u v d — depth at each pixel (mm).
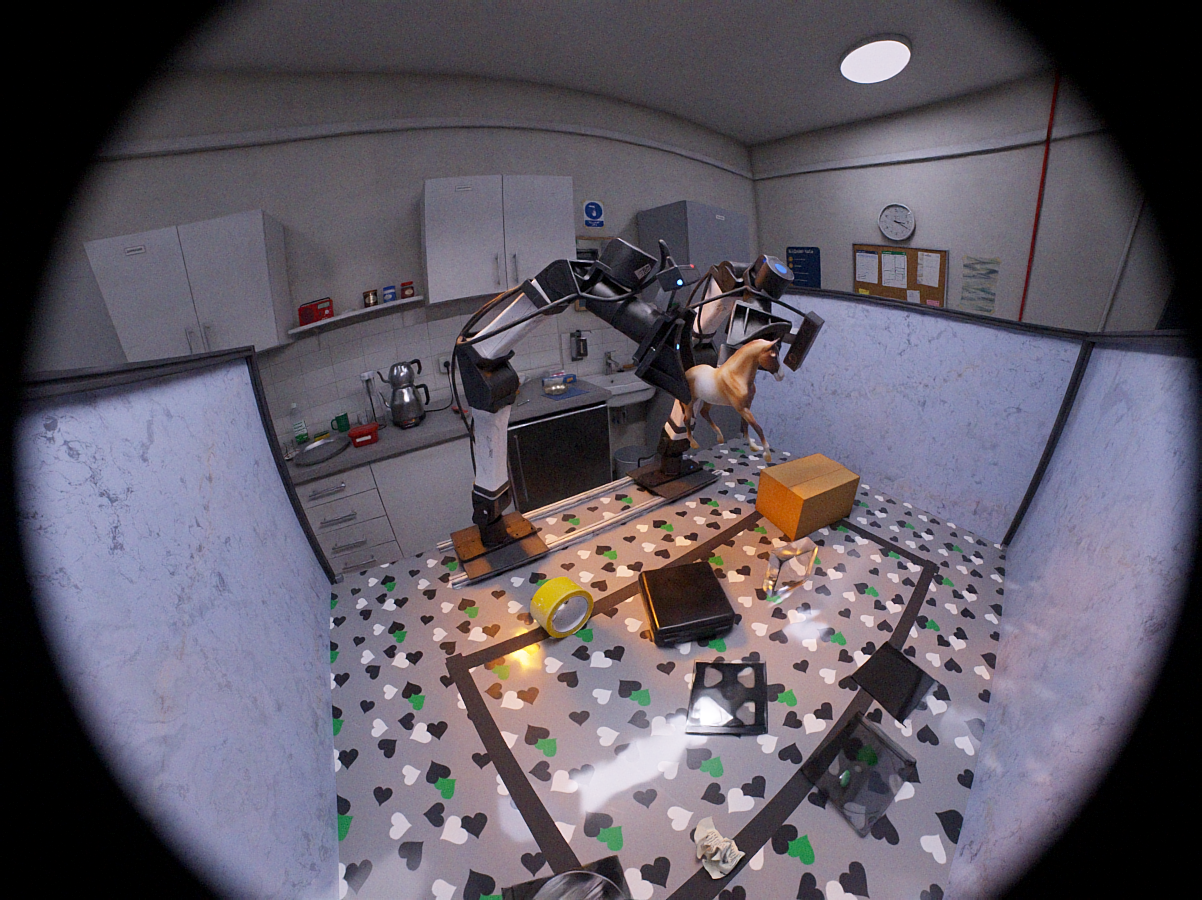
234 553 310
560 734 420
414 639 574
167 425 224
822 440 1105
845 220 2076
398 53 958
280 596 402
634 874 226
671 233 2003
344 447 1371
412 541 1586
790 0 761
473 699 468
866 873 181
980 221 1230
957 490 701
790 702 424
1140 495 174
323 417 1621
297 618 431
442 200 1340
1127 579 158
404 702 440
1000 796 169
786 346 1129
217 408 339
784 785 301
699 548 818
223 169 853
